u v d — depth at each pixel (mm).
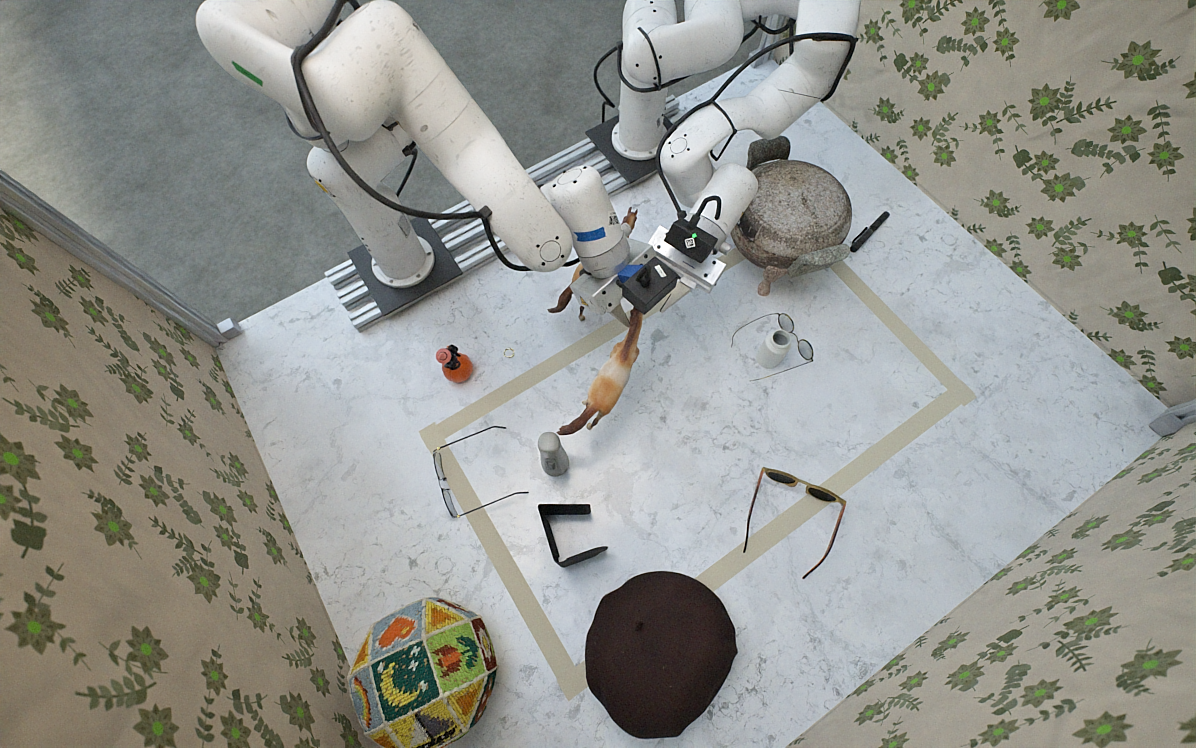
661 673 742
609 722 827
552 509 889
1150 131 810
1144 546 683
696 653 755
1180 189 816
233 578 710
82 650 457
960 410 997
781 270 1010
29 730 385
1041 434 977
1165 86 771
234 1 515
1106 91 830
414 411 1023
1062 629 633
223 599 667
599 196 712
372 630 753
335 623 888
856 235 1147
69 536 510
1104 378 1014
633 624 770
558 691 844
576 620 881
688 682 741
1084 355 1032
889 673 811
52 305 682
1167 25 738
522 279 1127
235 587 703
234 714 576
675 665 744
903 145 1167
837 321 1072
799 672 845
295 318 1105
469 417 1016
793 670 847
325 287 1131
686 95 1310
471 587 904
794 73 839
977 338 1051
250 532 814
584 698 839
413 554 926
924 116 1094
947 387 1014
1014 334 1052
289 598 810
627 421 1005
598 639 786
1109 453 961
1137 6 753
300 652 756
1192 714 422
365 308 1075
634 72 935
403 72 553
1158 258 884
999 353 1038
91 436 613
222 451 875
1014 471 953
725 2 864
